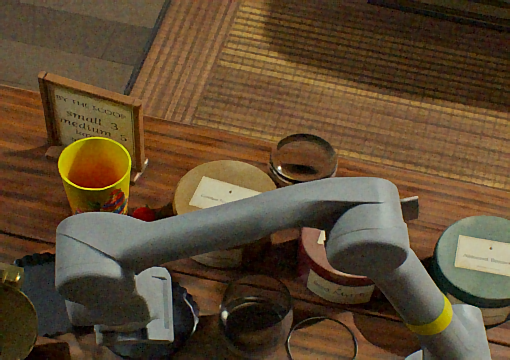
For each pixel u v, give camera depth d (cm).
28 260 147.0
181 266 148.4
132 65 281.7
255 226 99.6
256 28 289.2
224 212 100.5
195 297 146.1
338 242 100.4
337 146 270.7
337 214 101.7
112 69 280.7
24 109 160.8
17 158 156.3
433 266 143.0
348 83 281.0
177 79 279.3
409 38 289.7
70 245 103.5
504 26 292.8
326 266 139.9
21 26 286.8
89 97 143.7
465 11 295.0
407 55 286.7
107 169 148.8
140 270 104.6
